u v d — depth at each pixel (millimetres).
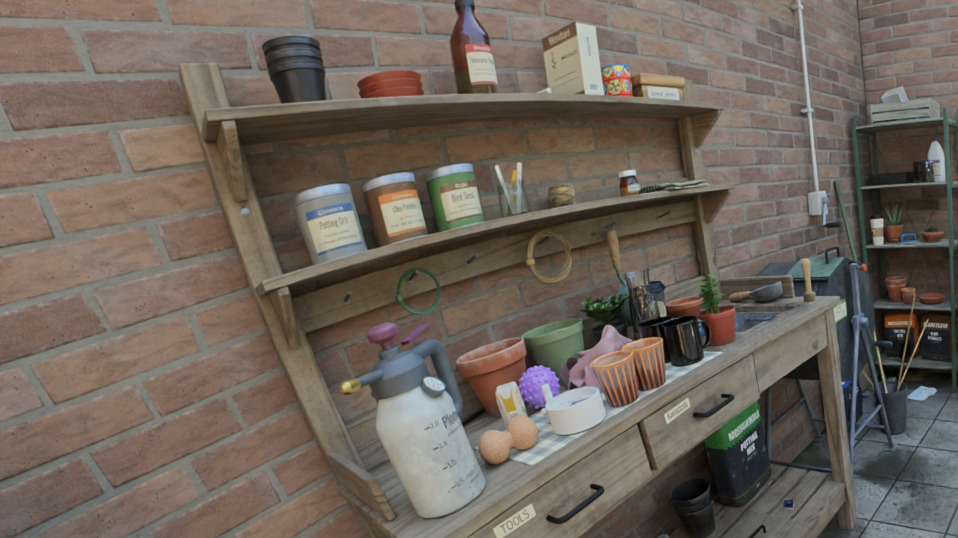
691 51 1420
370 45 611
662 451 957
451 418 590
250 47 440
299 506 649
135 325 388
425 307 856
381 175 710
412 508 618
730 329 1192
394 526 576
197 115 384
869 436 2623
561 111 983
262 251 515
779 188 2046
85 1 247
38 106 239
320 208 541
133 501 400
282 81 446
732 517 1703
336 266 571
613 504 850
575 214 1145
